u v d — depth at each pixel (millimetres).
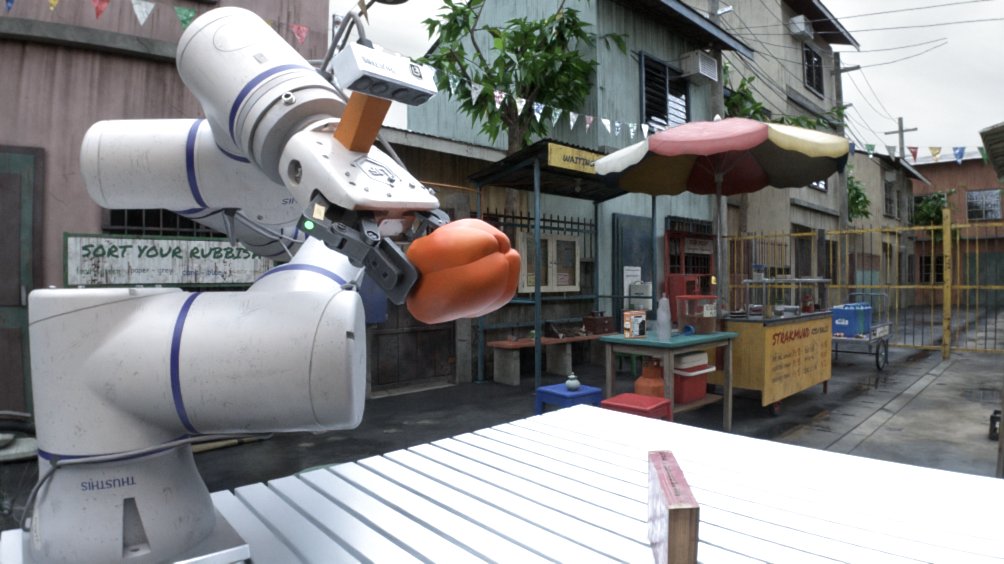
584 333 6503
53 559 463
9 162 3177
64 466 481
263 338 522
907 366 6505
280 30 4476
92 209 3592
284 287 594
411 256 380
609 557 583
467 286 355
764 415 4345
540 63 6703
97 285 3485
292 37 4550
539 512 693
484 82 6504
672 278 8147
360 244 376
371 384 5159
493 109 6472
